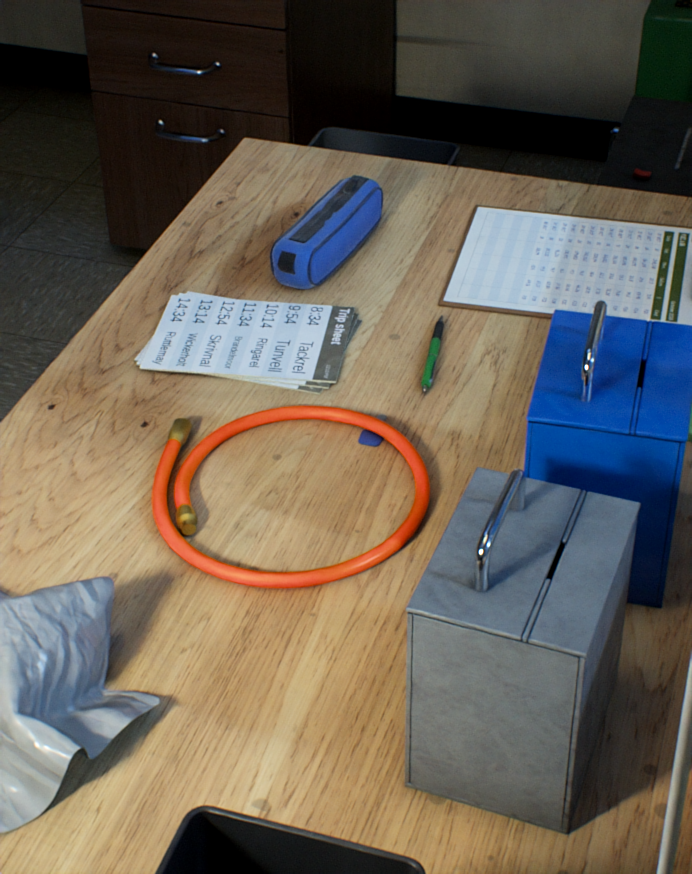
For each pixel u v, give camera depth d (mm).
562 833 1074
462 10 3439
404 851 1062
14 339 2946
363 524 1345
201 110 2929
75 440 1449
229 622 1246
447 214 1805
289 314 1617
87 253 3213
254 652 1218
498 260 1709
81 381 1529
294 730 1152
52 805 1098
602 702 1125
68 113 3769
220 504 1369
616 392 1202
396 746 1138
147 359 1549
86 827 1082
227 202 1834
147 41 2881
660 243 1737
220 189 1861
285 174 1892
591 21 3363
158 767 1124
